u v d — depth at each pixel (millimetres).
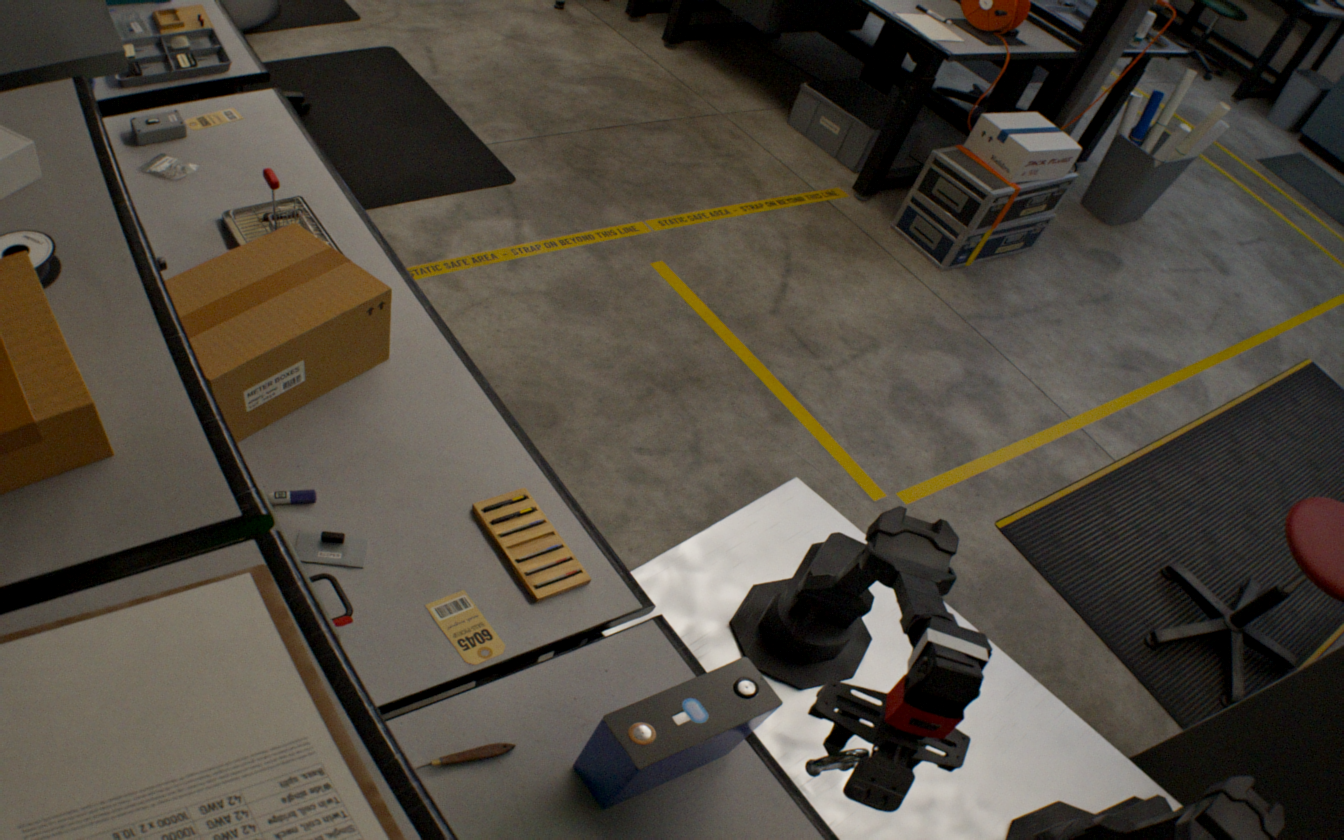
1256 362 3344
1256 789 1720
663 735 944
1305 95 5061
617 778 978
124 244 799
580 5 4218
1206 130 3352
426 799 538
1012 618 2312
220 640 572
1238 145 4864
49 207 813
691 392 2627
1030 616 2326
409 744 1077
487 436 1417
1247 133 5052
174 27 2048
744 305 2923
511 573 1268
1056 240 3595
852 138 3539
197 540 633
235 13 2648
